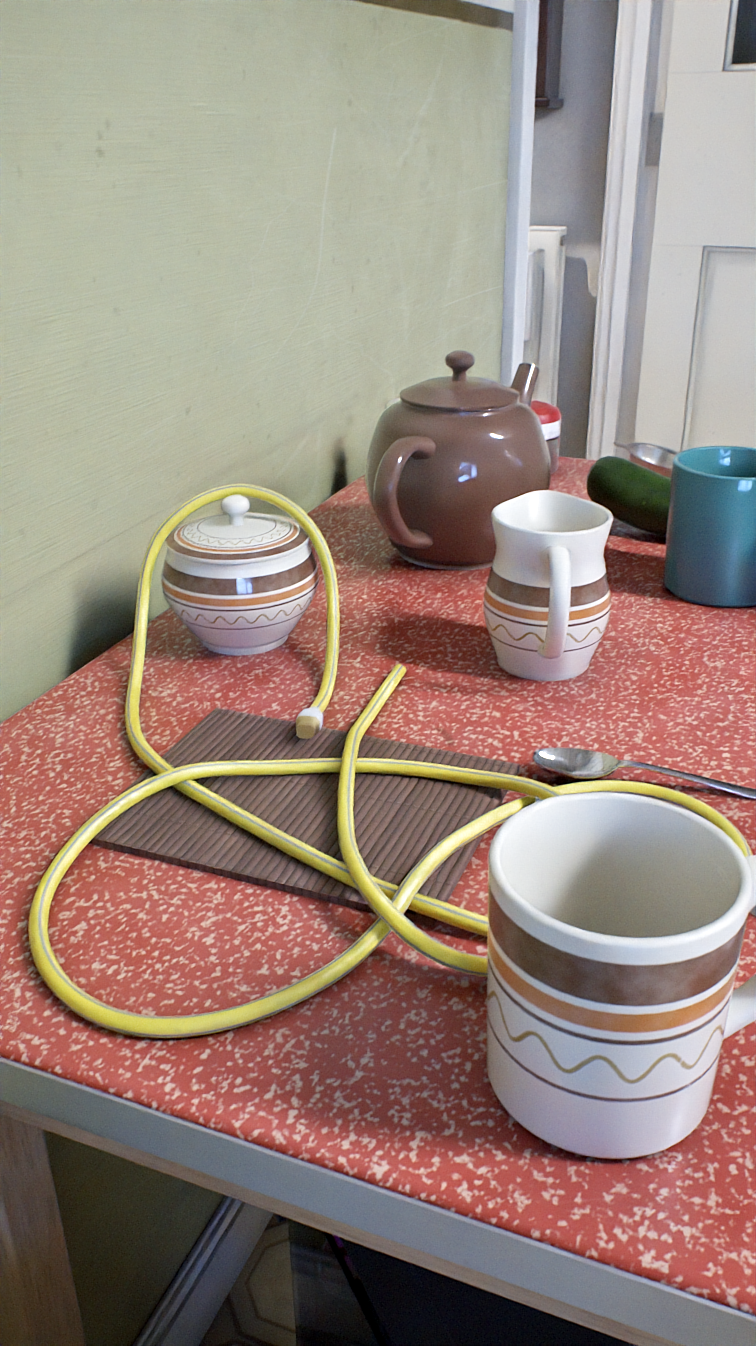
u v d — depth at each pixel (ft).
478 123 4.246
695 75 7.306
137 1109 1.281
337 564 2.793
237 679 2.229
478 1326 2.042
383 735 2.022
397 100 3.529
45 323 2.176
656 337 8.077
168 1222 3.313
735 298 7.810
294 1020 1.388
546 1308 1.475
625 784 1.821
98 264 2.296
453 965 1.432
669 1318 1.090
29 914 1.579
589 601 2.126
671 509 2.533
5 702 2.248
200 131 2.556
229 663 2.295
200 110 2.543
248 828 1.716
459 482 2.573
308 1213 1.586
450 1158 1.202
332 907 1.585
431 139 3.840
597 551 2.110
